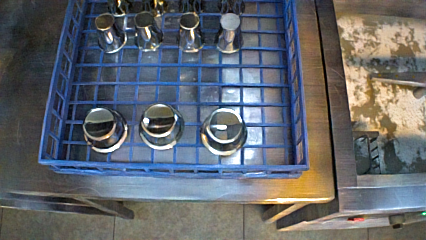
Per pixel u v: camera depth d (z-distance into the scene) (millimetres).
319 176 728
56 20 858
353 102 950
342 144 753
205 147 748
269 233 1507
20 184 714
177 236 1500
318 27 870
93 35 842
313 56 826
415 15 1042
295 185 722
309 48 834
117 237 1493
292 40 784
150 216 1528
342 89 798
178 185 720
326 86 810
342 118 773
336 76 809
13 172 722
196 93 790
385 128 925
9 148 741
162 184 720
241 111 773
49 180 719
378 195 714
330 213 755
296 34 732
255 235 1504
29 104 778
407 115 939
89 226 1507
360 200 710
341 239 1496
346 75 979
